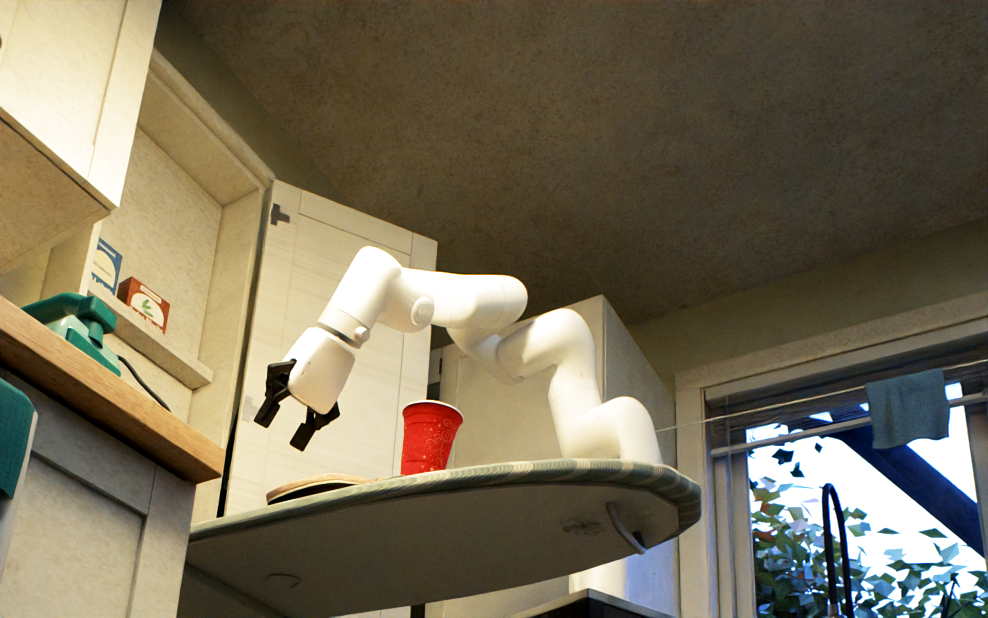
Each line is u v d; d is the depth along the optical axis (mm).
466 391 2765
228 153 2181
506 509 1189
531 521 1211
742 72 2288
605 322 2559
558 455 2499
